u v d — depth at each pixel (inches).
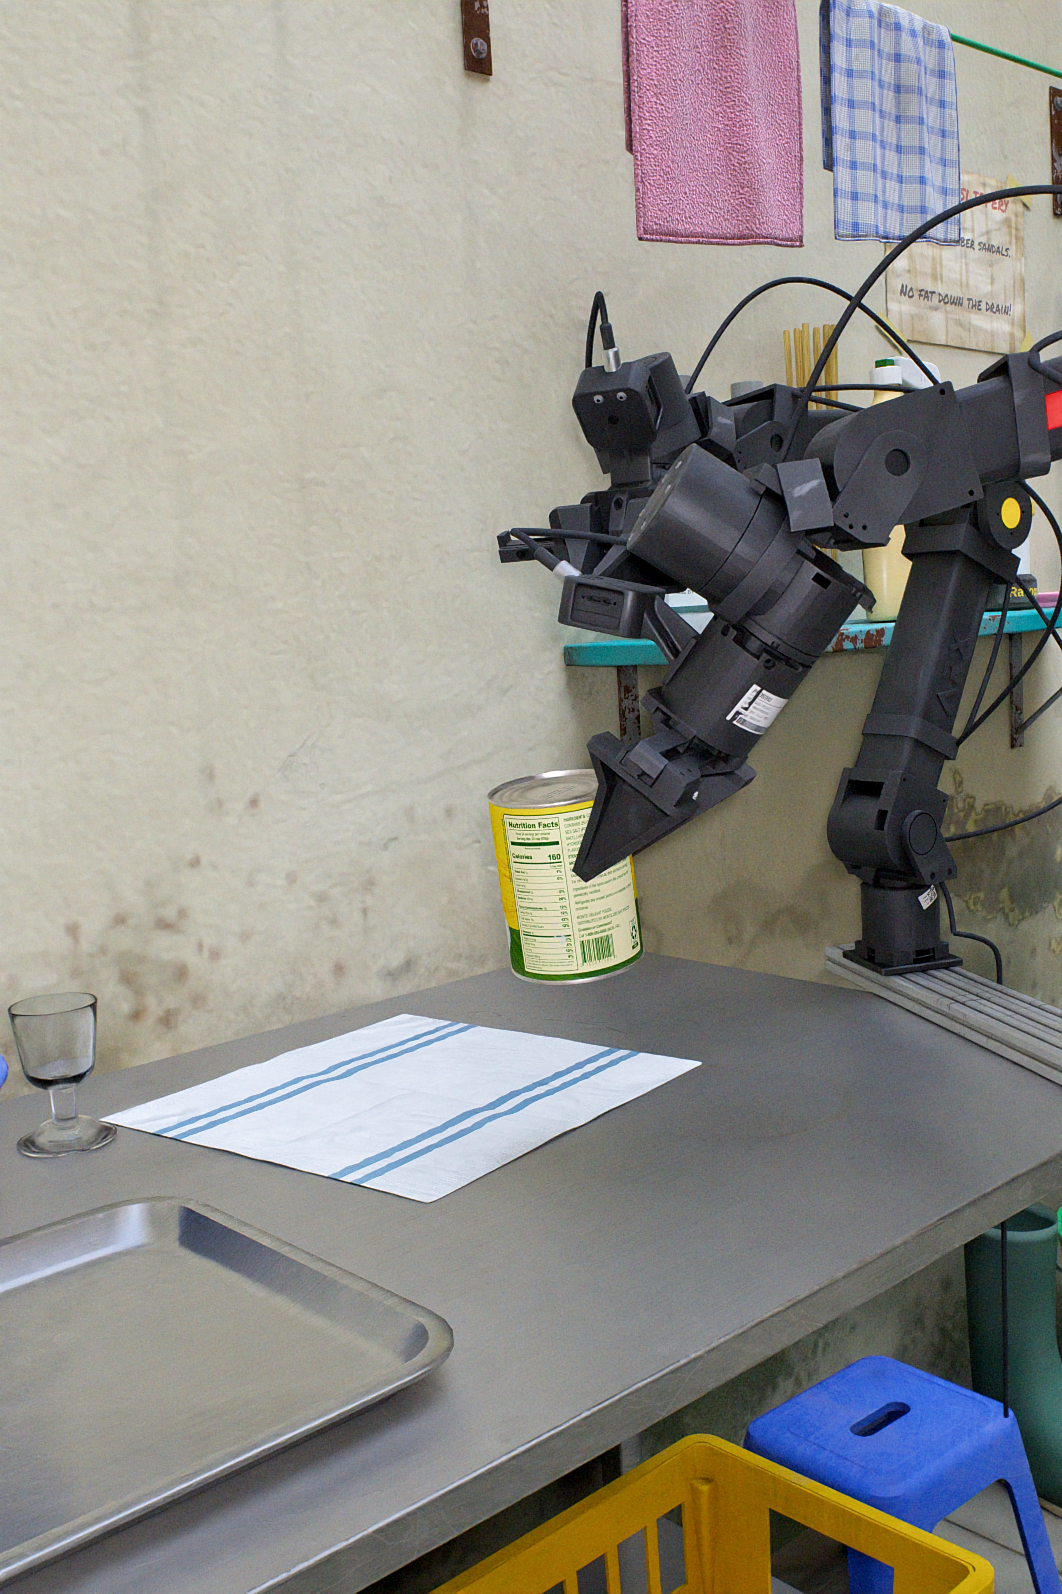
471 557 52.81
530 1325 26.93
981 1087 38.02
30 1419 24.54
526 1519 57.08
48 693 42.84
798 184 53.99
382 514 50.20
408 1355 25.50
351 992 50.41
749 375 62.00
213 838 46.64
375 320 49.58
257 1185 34.38
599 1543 48.07
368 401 49.57
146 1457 23.23
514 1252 30.03
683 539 29.26
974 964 75.65
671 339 58.85
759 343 62.31
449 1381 25.13
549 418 54.86
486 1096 39.43
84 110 42.53
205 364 45.55
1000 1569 65.21
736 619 29.94
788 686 30.62
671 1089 39.38
